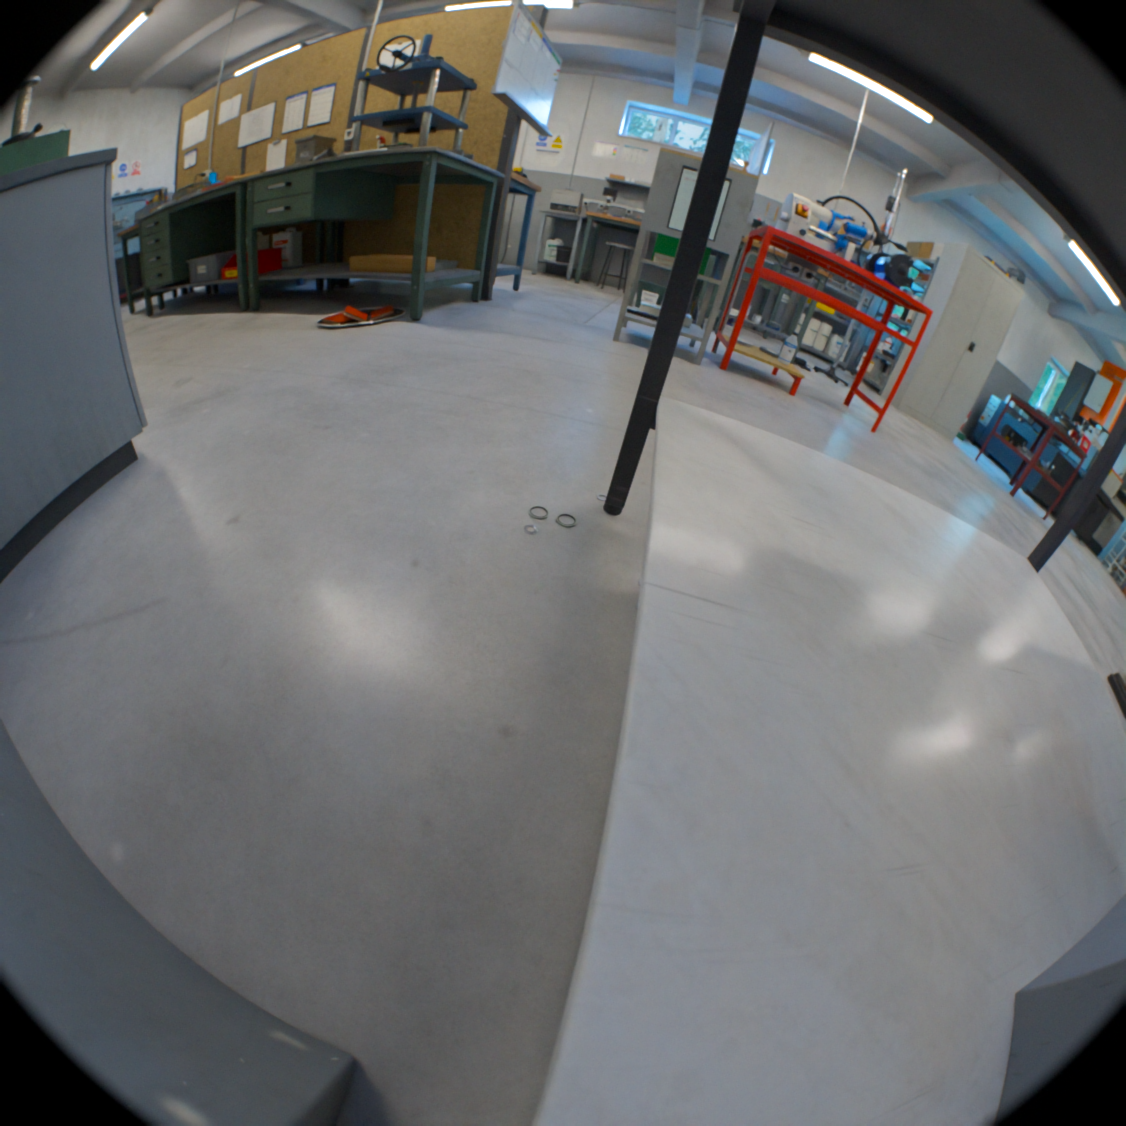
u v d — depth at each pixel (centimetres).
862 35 14.3
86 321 32.8
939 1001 6.6
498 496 71.4
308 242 202.5
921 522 50.8
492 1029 17.7
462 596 53.3
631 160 342.5
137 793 21.8
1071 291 181.9
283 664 39.5
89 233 23.7
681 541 33.2
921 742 21.1
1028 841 13.4
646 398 58.7
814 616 29.3
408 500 65.9
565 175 367.6
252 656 38.8
